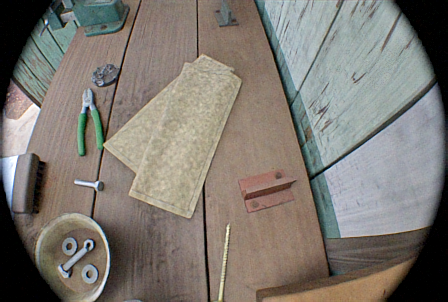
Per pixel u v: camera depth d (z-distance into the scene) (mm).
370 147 224
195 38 536
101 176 356
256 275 294
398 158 184
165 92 441
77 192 341
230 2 631
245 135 403
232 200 345
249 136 402
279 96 451
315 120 352
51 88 451
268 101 443
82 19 524
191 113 408
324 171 337
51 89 450
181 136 381
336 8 257
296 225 328
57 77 468
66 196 337
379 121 207
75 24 879
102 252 296
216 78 449
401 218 179
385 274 88
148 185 337
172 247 309
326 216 331
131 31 558
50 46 952
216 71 460
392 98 185
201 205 340
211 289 284
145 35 541
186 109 412
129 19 580
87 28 543
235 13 599
